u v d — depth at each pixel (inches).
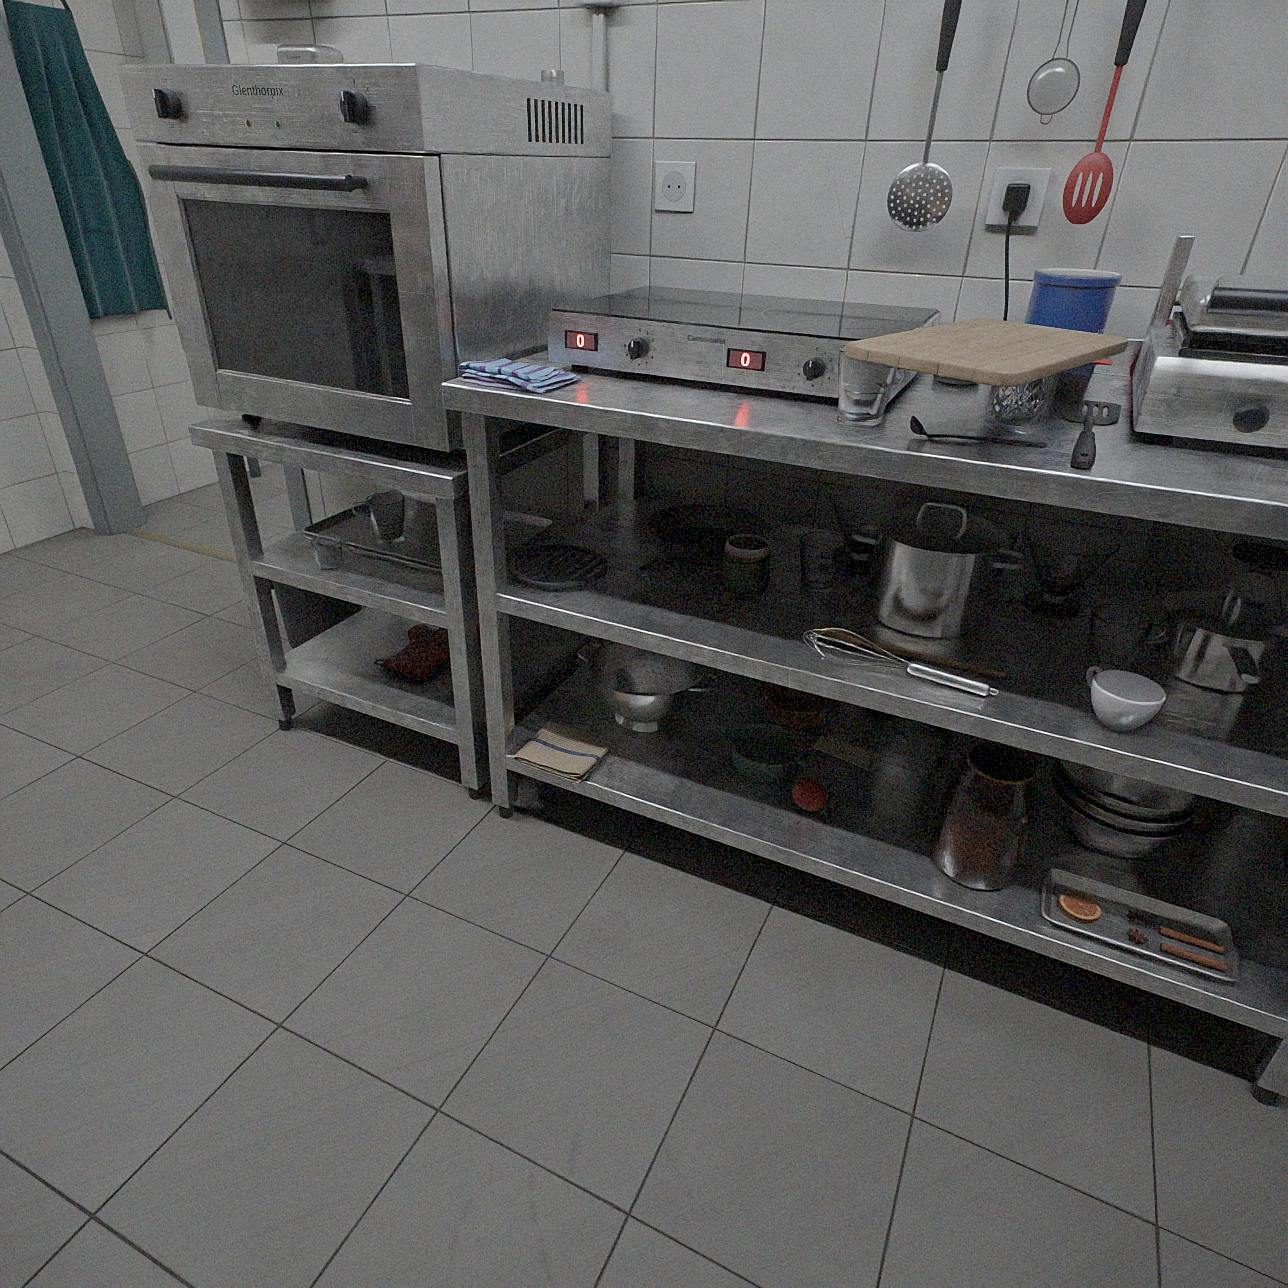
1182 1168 47.02
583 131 61.93
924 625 54.86
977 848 53.25
